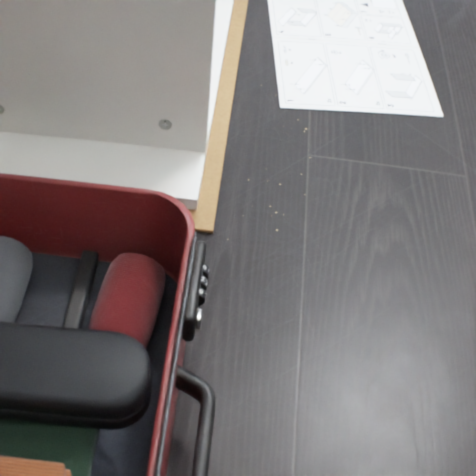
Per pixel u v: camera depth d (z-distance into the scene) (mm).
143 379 514
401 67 974
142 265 656
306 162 841
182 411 633
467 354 690
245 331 691
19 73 743
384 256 761
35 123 796
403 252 767
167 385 525
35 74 743
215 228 769
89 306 684
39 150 794
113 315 619
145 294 641
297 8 1046
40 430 527
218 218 778
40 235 701
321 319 706
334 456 615
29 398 496
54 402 497
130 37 700
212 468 601
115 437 602
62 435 525
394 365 678
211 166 819
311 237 770
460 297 734
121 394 503
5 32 703
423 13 1073
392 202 812
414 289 737
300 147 856
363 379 666
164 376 530
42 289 692
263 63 955
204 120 774
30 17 688
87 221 678
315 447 620
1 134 807
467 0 1116
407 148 871
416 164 854
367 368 674
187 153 807
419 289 737
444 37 1036
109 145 806
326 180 825
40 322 668
